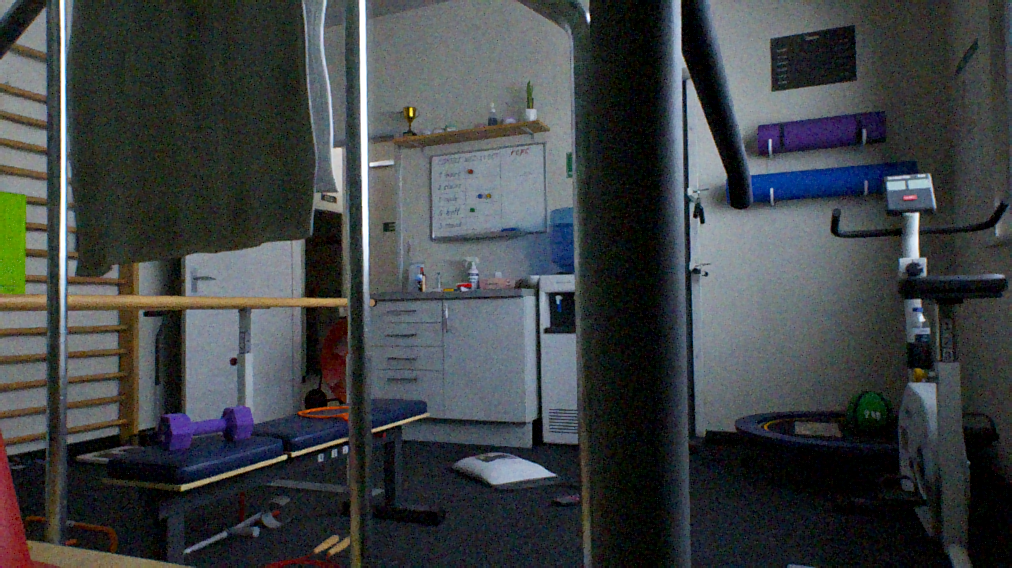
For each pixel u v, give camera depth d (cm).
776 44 384.8
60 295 107.7
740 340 388.8
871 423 303.9
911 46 359.5
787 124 366.6
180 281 465.6
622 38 36.8
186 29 95.4
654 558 34.4
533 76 441.1
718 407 392.6
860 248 366.4
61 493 107.0
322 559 220.7
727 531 241.0
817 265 374.3
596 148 37.7
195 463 161.6
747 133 389.7
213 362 444.9
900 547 223.2
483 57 455.2
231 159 91.4
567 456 366.6
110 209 99.5
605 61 37.4
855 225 367.6
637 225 35.9
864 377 364.4
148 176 96.7
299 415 224.8
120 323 421.1
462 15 461.9
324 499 291.5
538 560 216.1
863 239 366.0
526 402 386.7
